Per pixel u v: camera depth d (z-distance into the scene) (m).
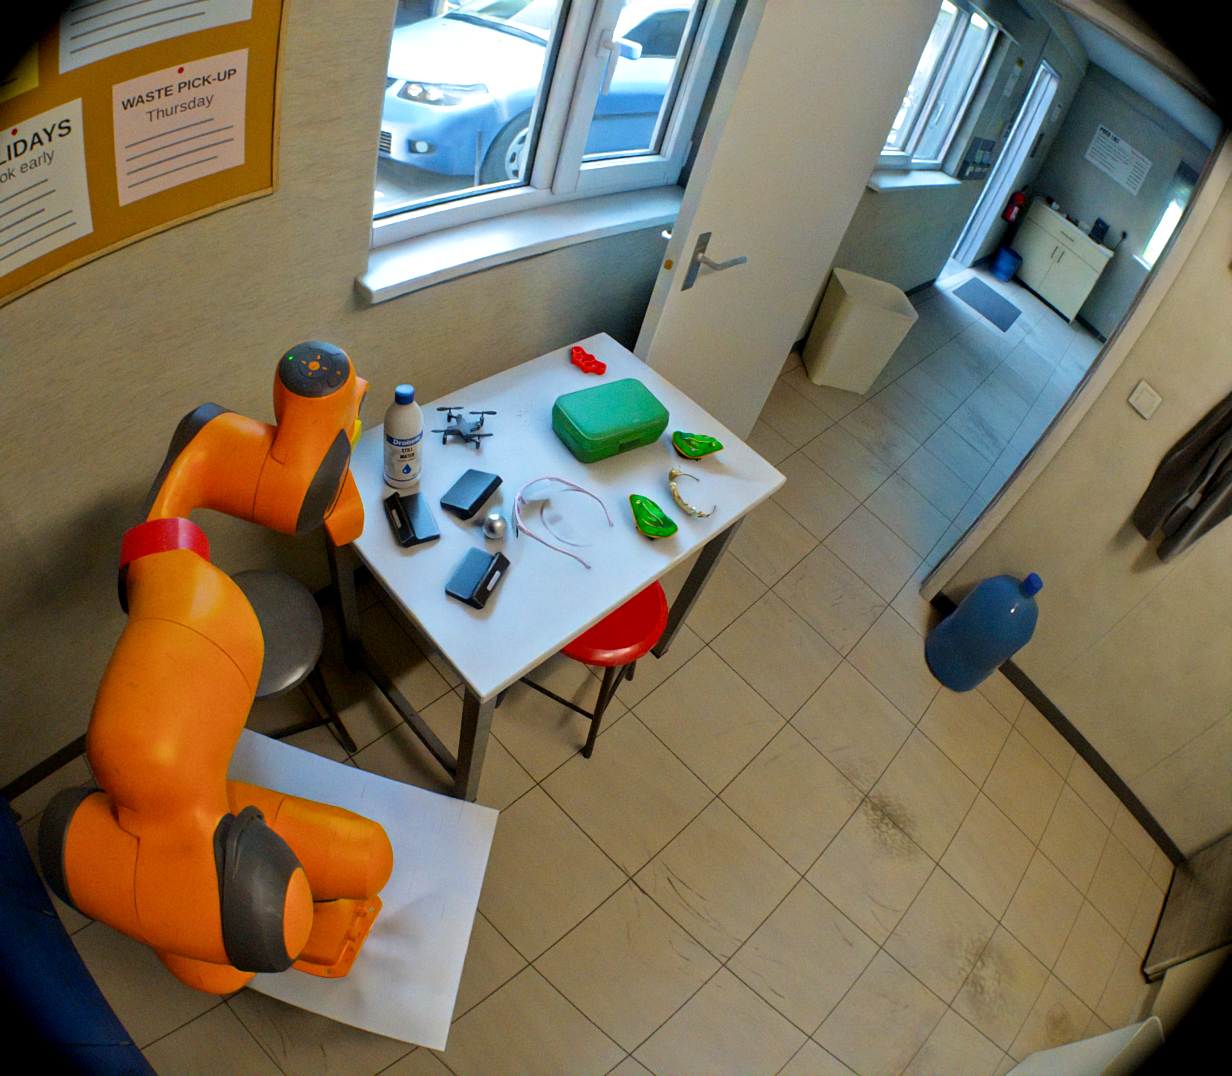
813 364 3.003
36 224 0.603
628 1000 1.354
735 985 1.416
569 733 1.774
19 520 0.885
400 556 1.112
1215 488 1.292
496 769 1.668
